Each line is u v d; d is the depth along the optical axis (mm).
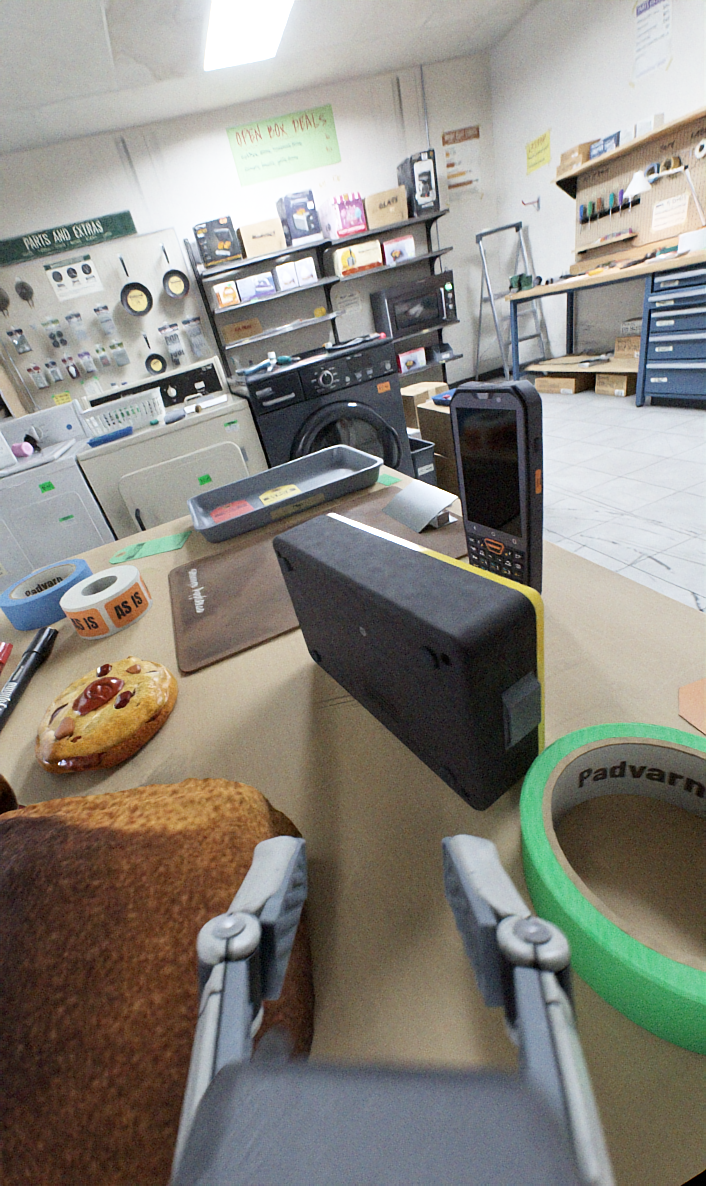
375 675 248
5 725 378
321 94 3985
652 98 3179
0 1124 117
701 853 181
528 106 4054
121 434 1895
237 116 3879
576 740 197
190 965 137
